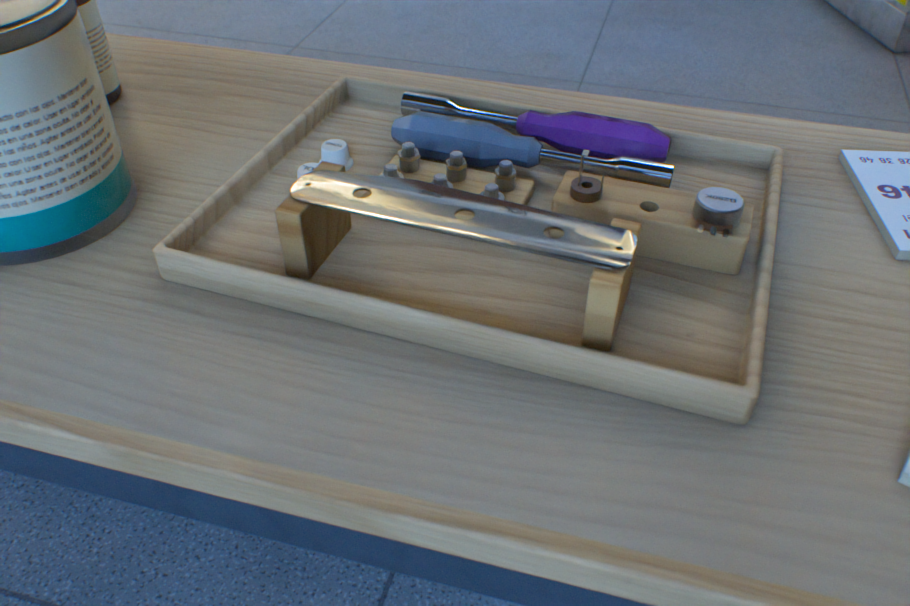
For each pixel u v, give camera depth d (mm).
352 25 1161
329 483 319
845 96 998
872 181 482
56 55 385
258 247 428
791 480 322
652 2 1238
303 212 384
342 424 342
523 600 327
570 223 374
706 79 1032
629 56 1085
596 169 466
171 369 367
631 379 347
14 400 352
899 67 1063
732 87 1015
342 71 608
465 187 459
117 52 632
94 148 423
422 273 412
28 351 375
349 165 488
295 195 391
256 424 342
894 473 325
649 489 318
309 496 316
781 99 991
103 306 400
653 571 291
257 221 446
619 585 296
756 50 1102
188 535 516
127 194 460
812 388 360
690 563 293
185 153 514
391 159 498
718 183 479
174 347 378
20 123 383
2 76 368
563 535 302
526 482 320
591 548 298
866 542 300
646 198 423
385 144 512
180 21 1169
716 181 481
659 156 479
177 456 329
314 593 486
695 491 317
